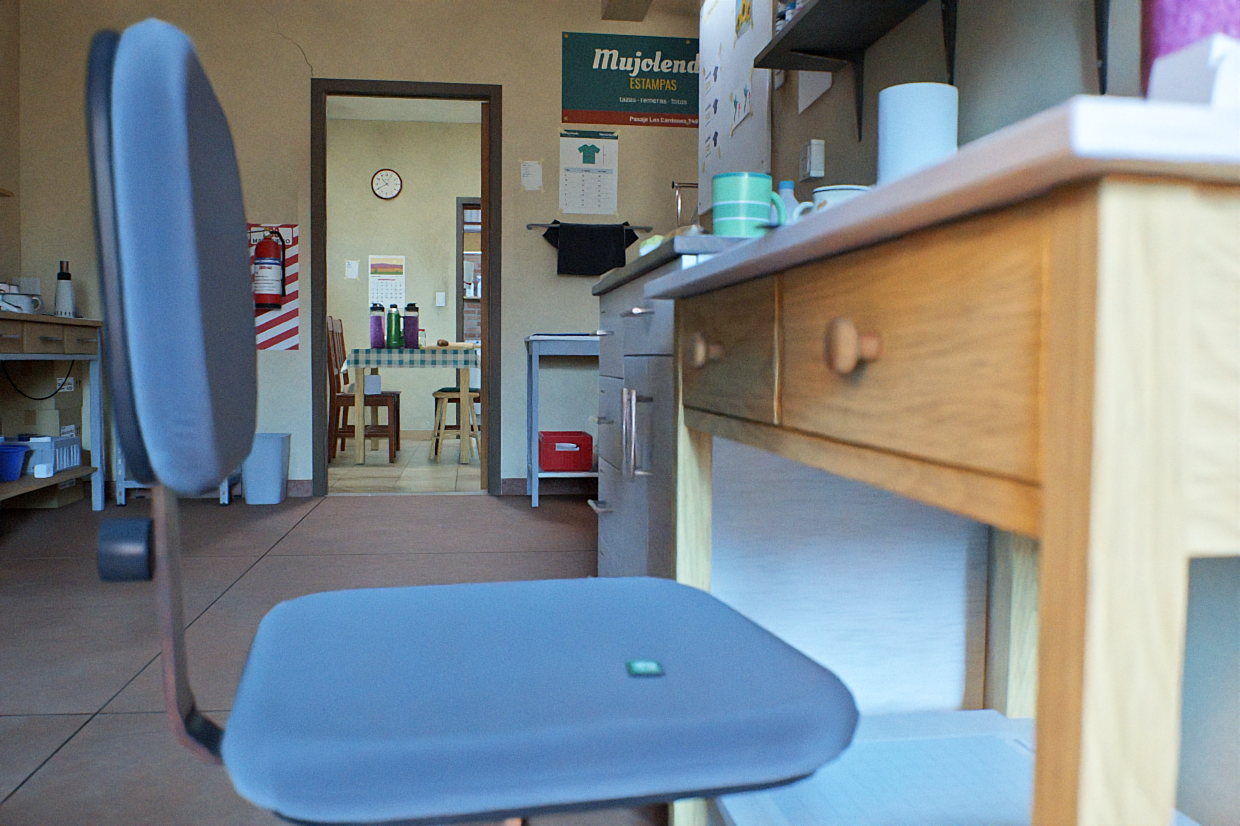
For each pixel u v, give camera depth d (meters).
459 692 0.668
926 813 0.980
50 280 4.967
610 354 2.048
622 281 1.824
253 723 0.631
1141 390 0.385
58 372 4.710
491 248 5.246
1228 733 0.958
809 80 2.180
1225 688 0.963
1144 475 0.387
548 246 5.290
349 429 7.396
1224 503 0.399
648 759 0.628
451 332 8.910
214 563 3.472
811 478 1.379
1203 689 0.993
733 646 0.785
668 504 1.439
